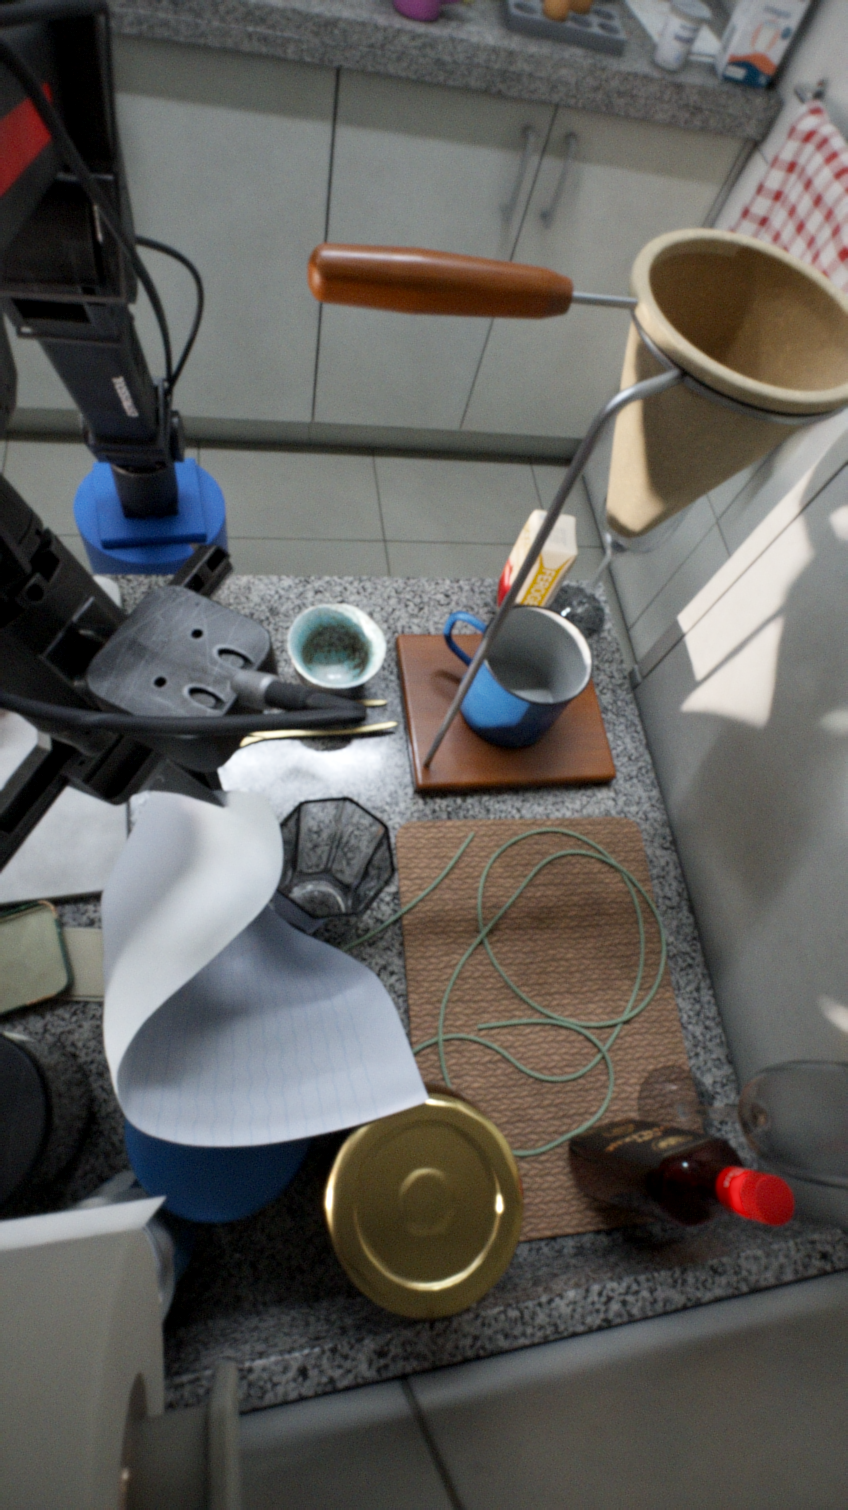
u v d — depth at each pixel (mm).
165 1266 320
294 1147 350
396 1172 304
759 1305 383
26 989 448
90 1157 422
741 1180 323
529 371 1656
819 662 425
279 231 1305
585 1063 494
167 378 581
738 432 282
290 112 1139
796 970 455
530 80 1119
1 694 208
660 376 260
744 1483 240
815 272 298
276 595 602
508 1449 280
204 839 389
